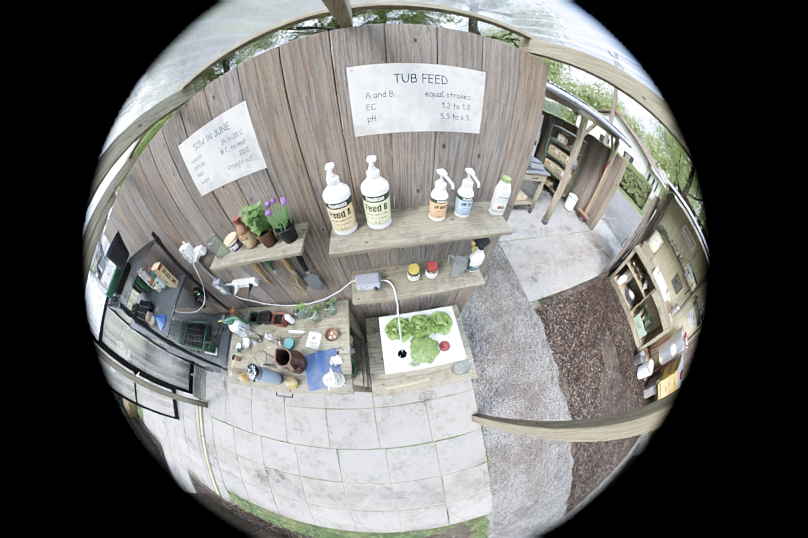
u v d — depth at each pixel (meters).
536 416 1.153
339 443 1.180
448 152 0.577
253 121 0.376
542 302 1.954
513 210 3.071
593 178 2.354
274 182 0.559
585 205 2.788
